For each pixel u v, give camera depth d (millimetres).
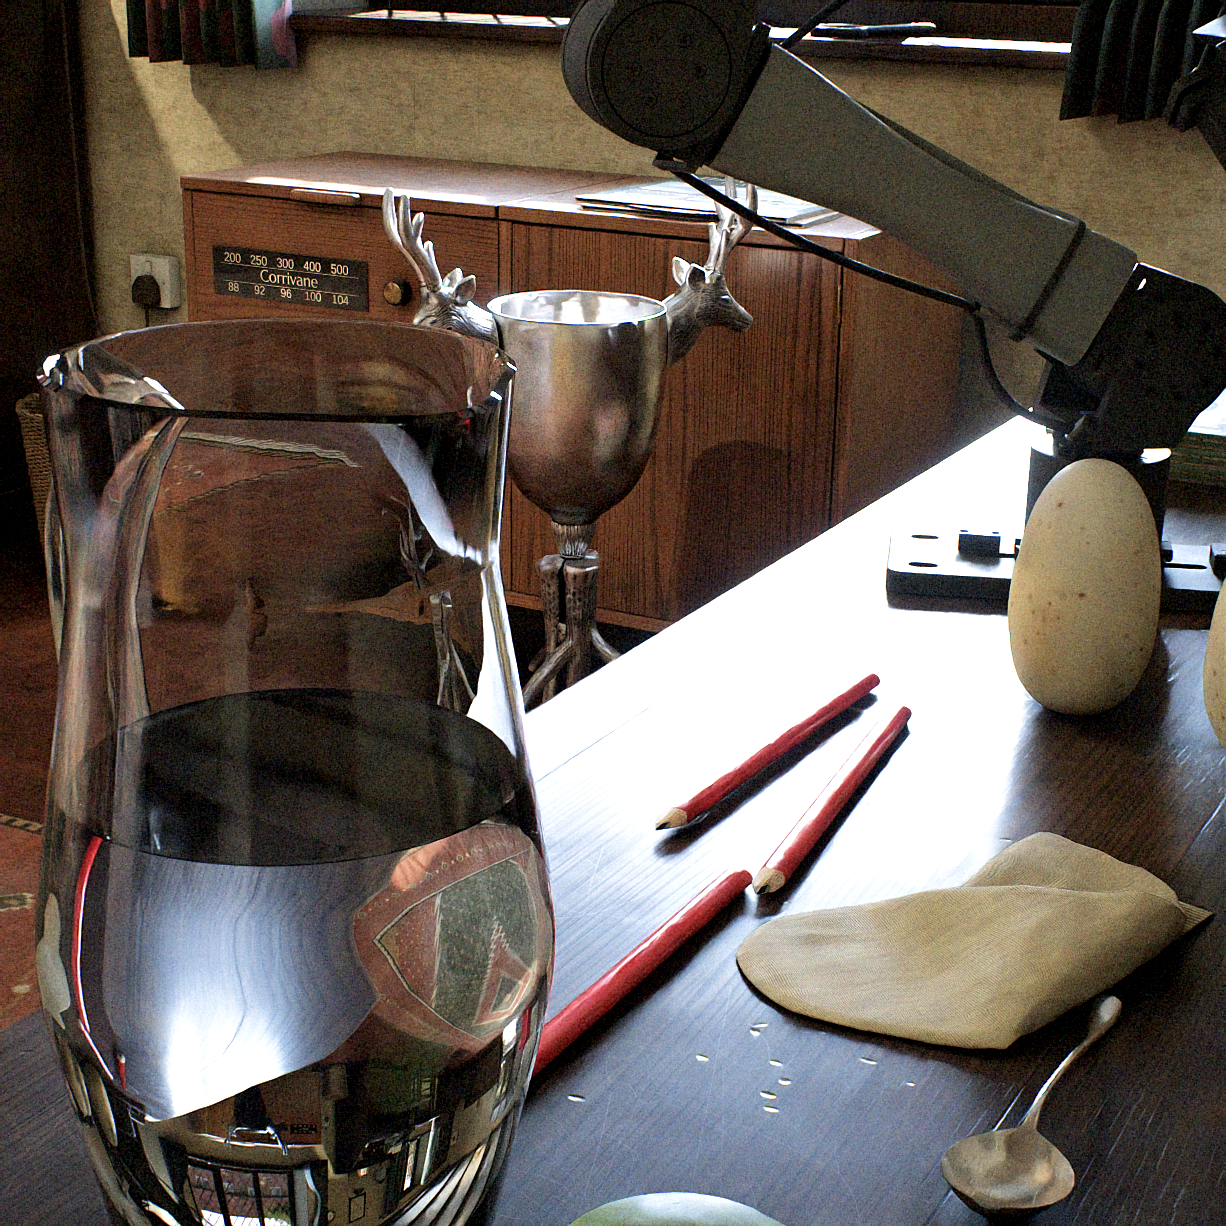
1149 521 812
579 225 2759
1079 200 2918
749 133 881
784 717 834
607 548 2875
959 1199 525
